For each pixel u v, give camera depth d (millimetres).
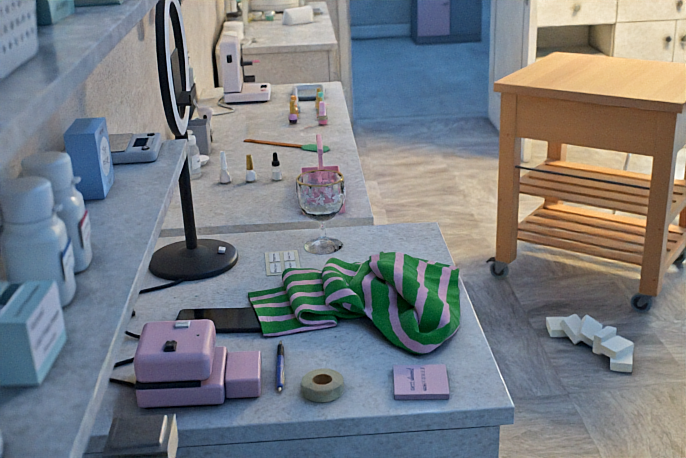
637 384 2814
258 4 4530
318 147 1991
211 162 2347
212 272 1594
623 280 3498
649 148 3000
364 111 6009
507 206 3390
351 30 8426
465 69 7080
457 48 7870
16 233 820
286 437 1183
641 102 2937
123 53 1859
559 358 2977
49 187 827
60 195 896
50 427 671
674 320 3186
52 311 764
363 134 5505
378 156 5084
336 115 2735
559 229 3575
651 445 2523
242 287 1554
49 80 656
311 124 2651
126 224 1050
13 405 701
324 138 2512
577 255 3732
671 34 5119
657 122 2949
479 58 7446
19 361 719
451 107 6020
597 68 3365
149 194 1145
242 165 2313
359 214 1961
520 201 4338
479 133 5430
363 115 5916
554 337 3107
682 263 3621
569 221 3637
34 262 827
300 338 1379
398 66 7277
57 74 675
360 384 1251
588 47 5483
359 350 1338
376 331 1390
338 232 1768
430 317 1334
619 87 3082
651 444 2528
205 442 1178
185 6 2951
